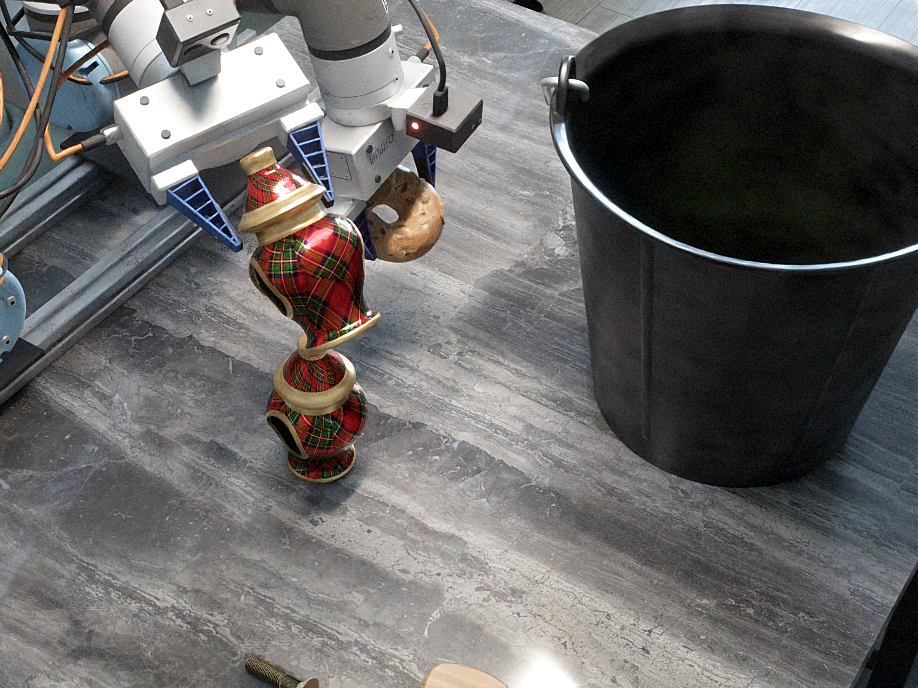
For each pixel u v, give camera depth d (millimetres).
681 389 1068
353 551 1100
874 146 1150
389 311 1285
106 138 942
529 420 1195
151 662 1030
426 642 1044
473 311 1286
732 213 1240
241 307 1287
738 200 1232
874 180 1159
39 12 1158
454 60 1559
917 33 3270
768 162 1208
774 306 971
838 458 1170
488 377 1229
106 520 1119
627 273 1016
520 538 1110
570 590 1077
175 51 898
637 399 1114
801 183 1207
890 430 1191
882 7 3345
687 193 1225
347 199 1116
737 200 1232
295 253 905
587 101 1096
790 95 1171
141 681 1019
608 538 1111
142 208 1381
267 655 1035
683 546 1106
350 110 1089
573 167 998
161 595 1070
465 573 1087
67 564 1089
